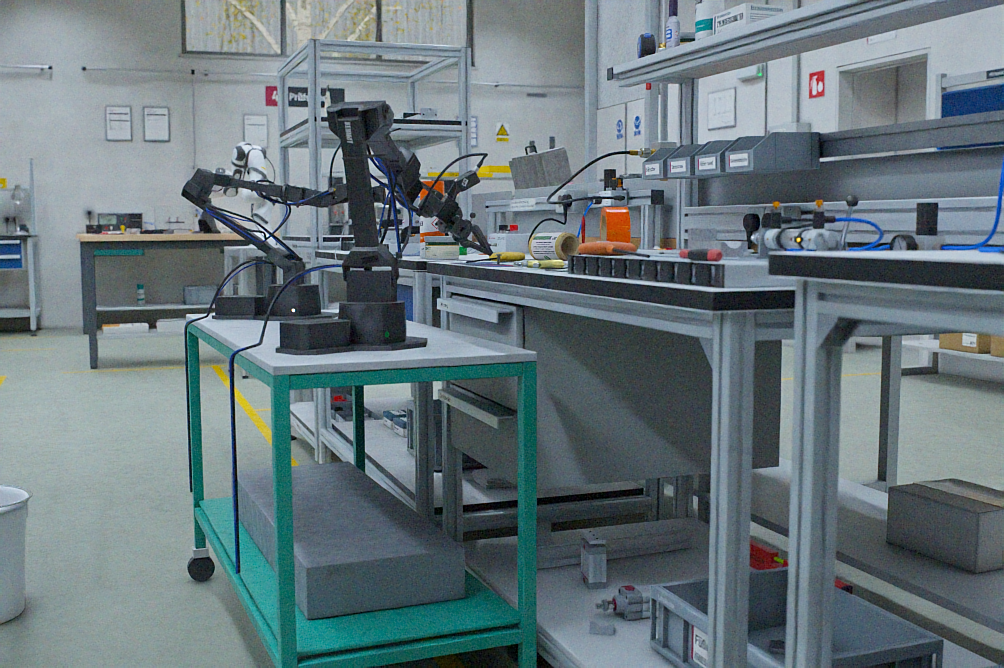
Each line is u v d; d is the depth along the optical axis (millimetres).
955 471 4122
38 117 10033
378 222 3497
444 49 4105
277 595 1797
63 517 3497
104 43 10172
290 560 1784
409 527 2219
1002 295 950
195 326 2660
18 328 10142
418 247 3336
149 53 10320
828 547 1246
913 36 7066
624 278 1657
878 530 2529
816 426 1225
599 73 3384
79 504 3666
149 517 3504
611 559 2463
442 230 2262
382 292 2018
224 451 4557
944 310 1036
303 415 4502
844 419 5268
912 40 7077
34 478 4049
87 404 5784
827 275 1138
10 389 6332
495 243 3307
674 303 1452
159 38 10338
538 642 2081
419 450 2704
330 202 2632
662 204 2896
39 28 9963
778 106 8547
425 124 4109
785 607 2005
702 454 2297
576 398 2185
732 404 1394
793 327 1429
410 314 2820
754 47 2086
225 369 7234
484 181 11594
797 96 8274
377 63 11075
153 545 3191
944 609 2623
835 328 1207
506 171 8230
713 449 1428
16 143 9989
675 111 10101
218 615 2610
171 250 10559
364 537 2147
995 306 958
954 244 1941
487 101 11524
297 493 2506
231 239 7465
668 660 1880
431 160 11373
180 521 3458
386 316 1989
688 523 2761
